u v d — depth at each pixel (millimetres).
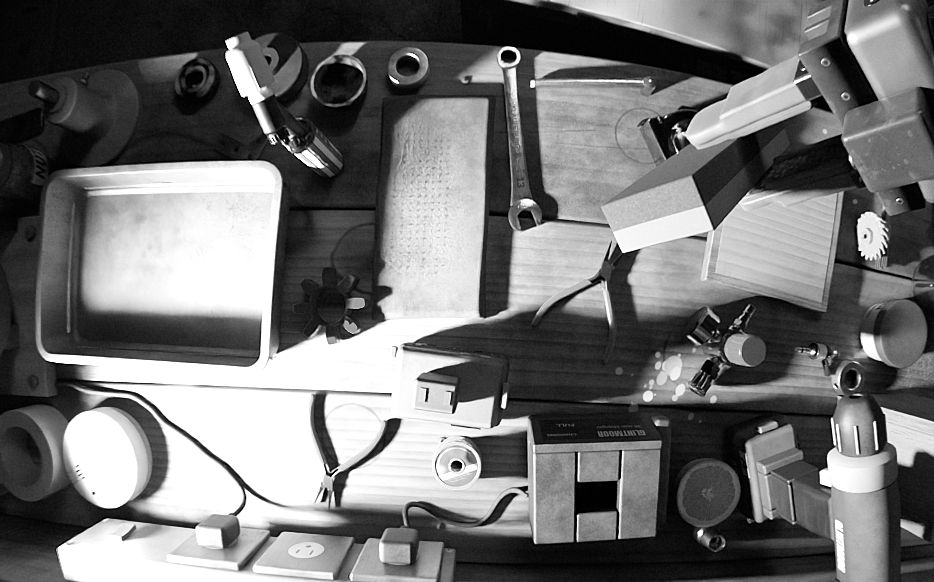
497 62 483
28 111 412
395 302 516
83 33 1075
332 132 483
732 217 534
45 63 1050
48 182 392
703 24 515
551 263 538
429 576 460
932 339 611
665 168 241
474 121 489
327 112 478
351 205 502
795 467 516
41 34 1025
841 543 398
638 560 615
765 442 546
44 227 402
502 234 526
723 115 221
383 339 532
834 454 393
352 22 1209
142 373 502
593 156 520
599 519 516
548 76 498
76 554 406
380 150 494
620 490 514
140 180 432
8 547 437
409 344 508
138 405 508
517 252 531
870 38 145
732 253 542
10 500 502
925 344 559
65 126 382
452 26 1247
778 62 533
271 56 427
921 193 193
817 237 550
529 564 606
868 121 163
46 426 460
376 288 514
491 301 538
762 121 214
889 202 206
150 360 447
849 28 148
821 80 172
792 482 491
